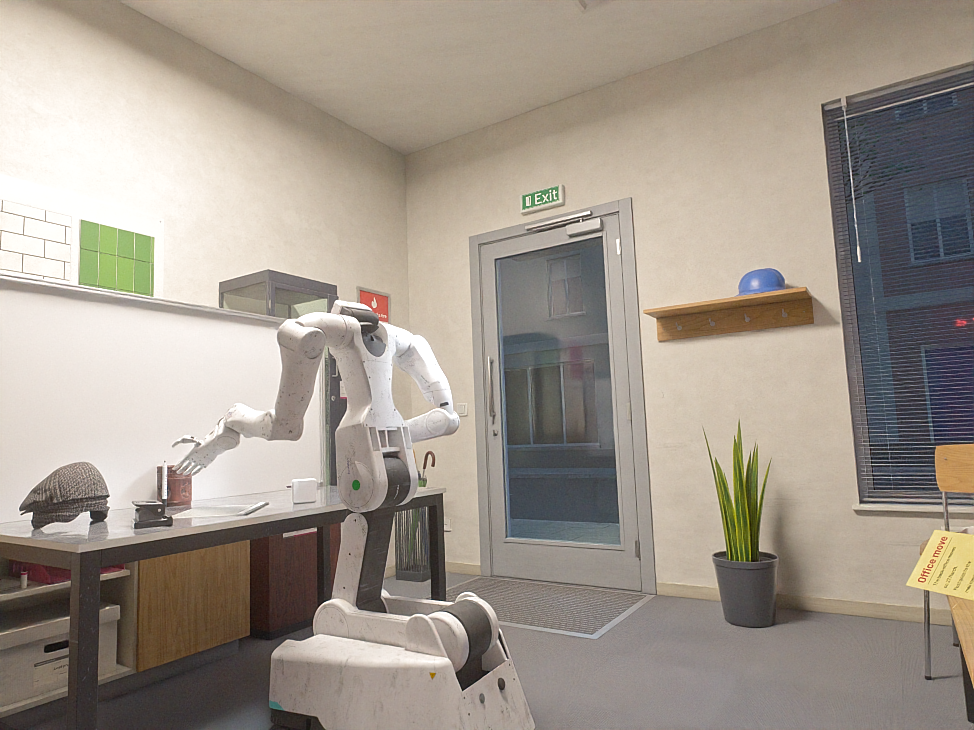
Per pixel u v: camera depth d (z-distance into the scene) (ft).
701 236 11.490
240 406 6.495
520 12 10.464
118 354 7.188
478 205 14.271
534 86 12.719
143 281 9.689
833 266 10.290
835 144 10.746
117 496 7.044
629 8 10.469
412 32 10.873
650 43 11.444
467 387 14.119
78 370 6.819
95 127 9.369
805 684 7.306
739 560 9.689
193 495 7.799
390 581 13.361
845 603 9.867
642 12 10.582
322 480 9.485
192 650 8.363
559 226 13.096
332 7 10.167
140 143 9.929
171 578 8.210
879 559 9.693
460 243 14.481
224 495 8.155
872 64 10.168
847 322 10.417
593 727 6.451
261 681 8.041
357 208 13.985
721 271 11.257
